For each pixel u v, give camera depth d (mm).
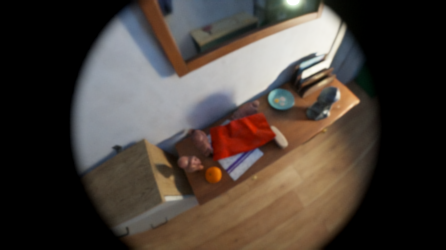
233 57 483
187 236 1193
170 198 507
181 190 636
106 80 321
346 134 1396
